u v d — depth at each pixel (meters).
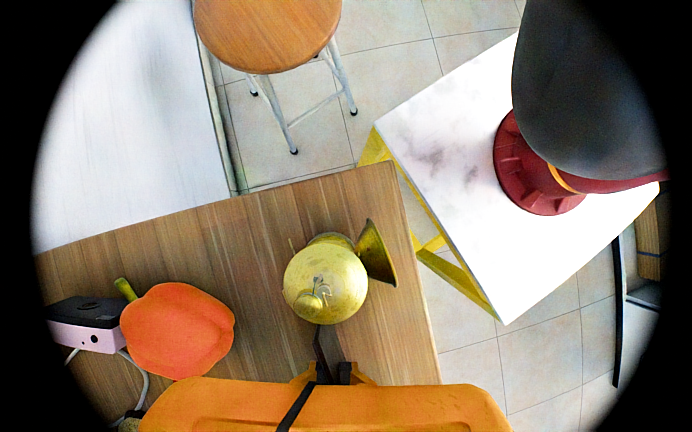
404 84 1.132
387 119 0.448
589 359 1.240
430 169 0.455
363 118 1.135
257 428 0.131
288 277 0.174
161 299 0.202
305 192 0.254
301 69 1.115
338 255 0.172
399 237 0.259
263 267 0.257
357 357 0.265
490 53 0.446
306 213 0.255
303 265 0.170
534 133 0.155
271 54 0.513
